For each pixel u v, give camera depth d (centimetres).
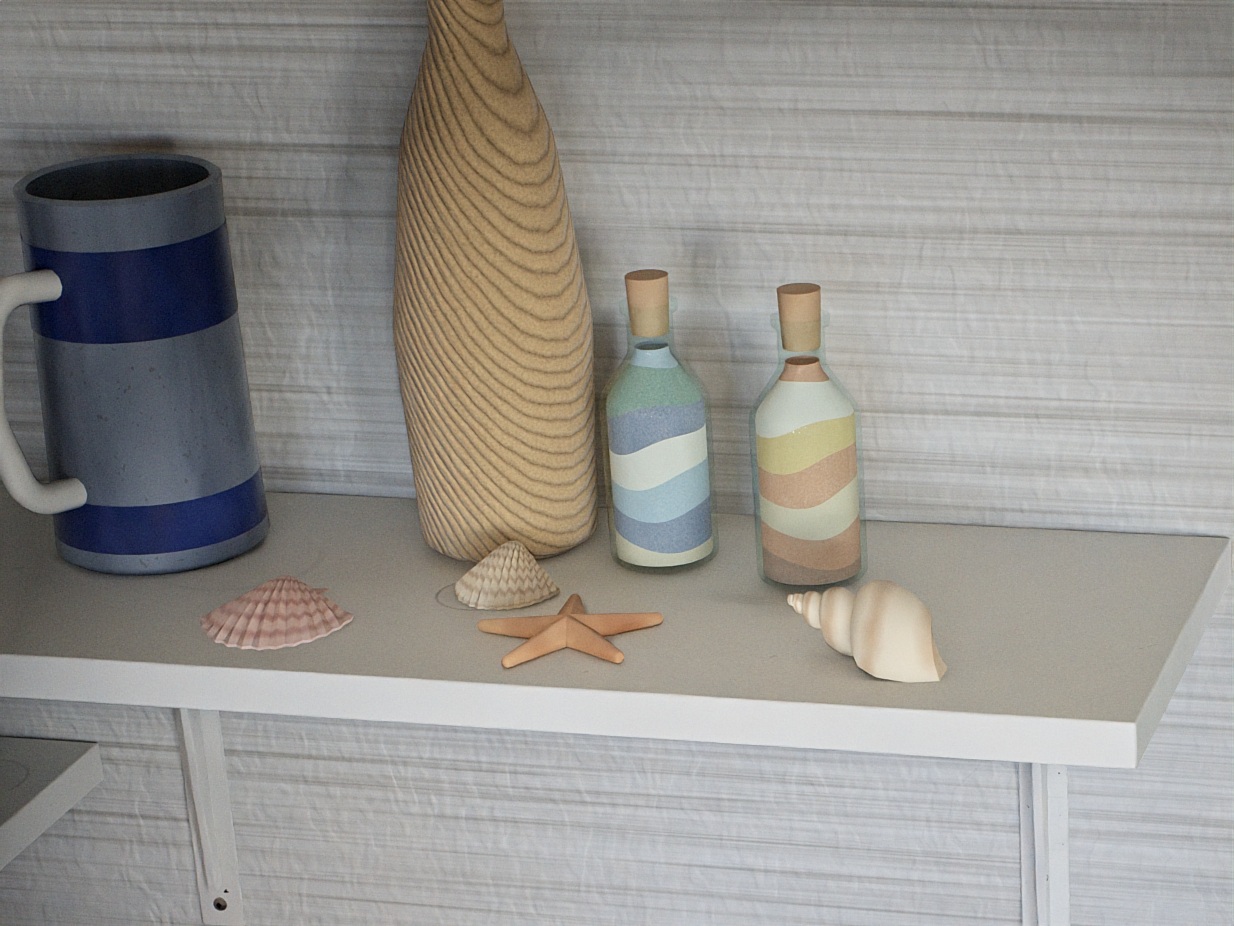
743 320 148.3
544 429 144.7
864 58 142.5
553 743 158.8
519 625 139.5
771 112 144.4
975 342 146.2
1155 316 143.9
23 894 169.2
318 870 164.6
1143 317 144.0
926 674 133.8
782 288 139.6
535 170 141.6
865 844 157.0
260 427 155.9
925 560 145.8
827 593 135.6
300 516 153.8
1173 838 153.2
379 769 161.6
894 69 142.4
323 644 139.9
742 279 147.6
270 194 151.3
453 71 140.1
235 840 165.0
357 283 152.0
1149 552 145.6
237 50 149.0
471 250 141.4
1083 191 142.5
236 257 152.9
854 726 132.4
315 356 153.9
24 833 158.3
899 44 141.9
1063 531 148.3
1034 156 142.4
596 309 149.8
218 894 166.2
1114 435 146.4
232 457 147.7
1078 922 156.0
